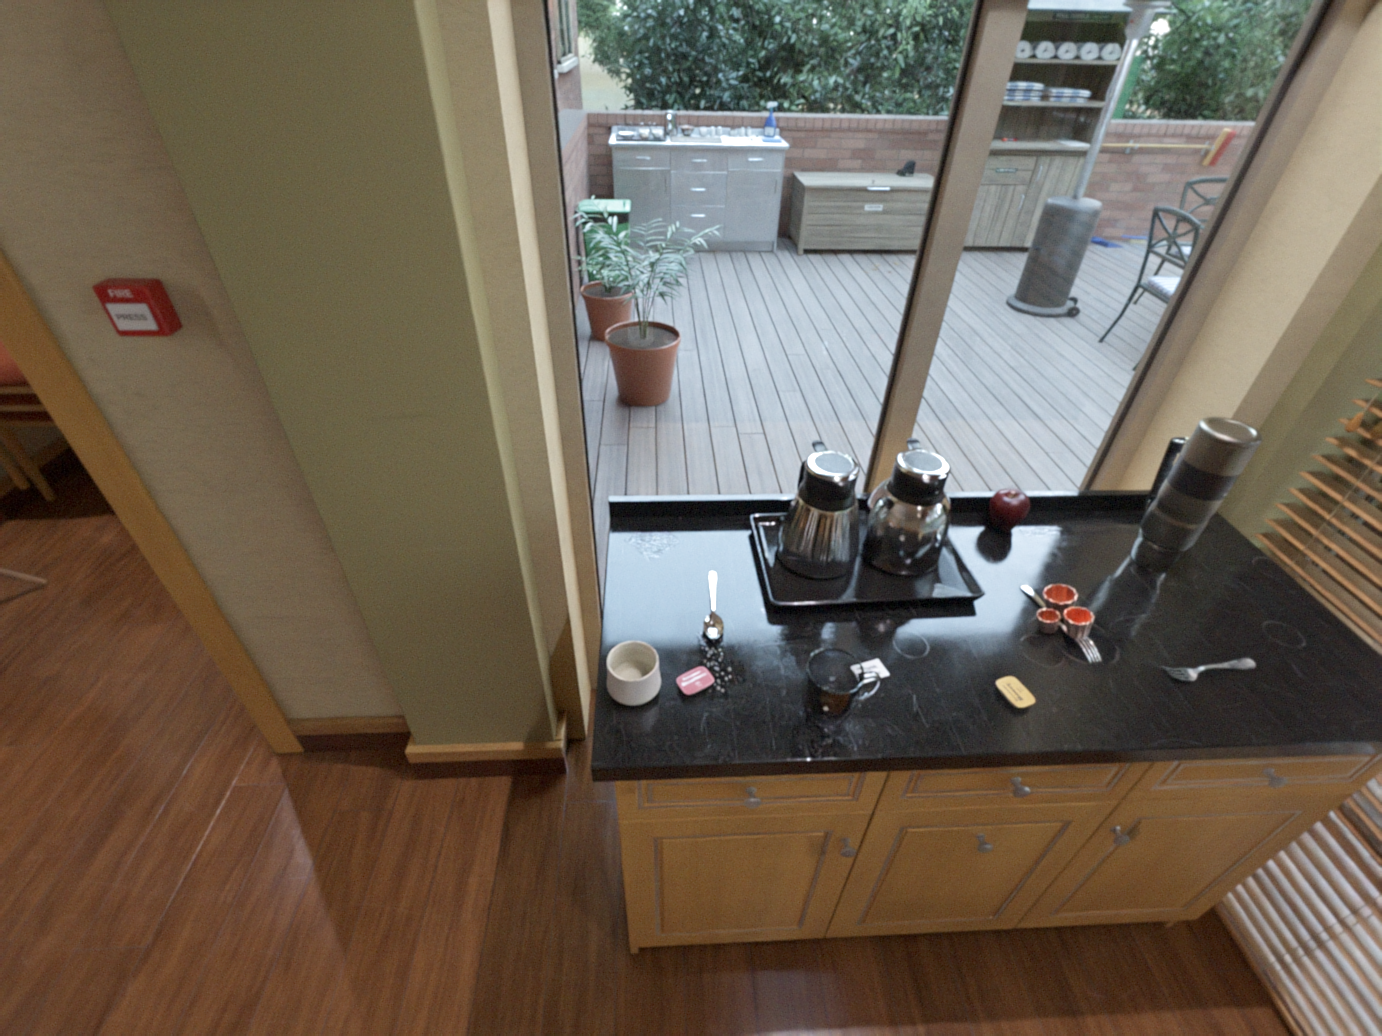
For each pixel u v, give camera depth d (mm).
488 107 960
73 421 1221
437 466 1225
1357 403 1262
